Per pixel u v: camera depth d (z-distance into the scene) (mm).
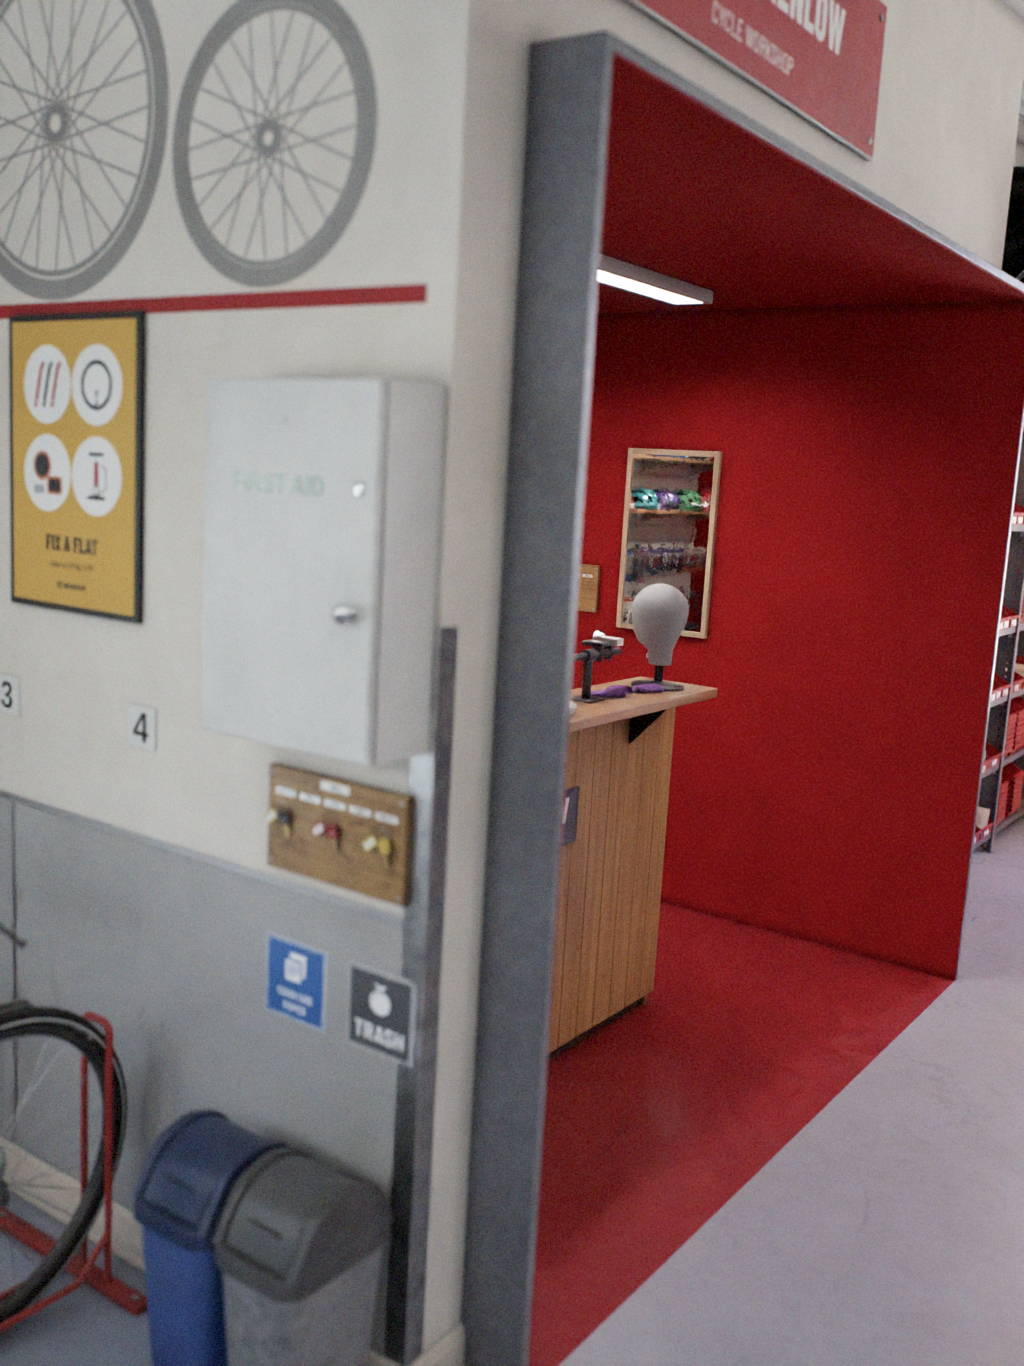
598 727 3813
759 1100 3730
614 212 3308
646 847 4175
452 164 2049
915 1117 3681
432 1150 2360
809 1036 4188
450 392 2097
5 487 2835
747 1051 4050
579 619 5553
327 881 2351
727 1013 4334
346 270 2200
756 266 3991
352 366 2214
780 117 2929
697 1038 4124
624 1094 3720
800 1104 3720
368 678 2049
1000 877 6085
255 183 2303
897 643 4752
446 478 2119
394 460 2021
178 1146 2325
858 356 4729
